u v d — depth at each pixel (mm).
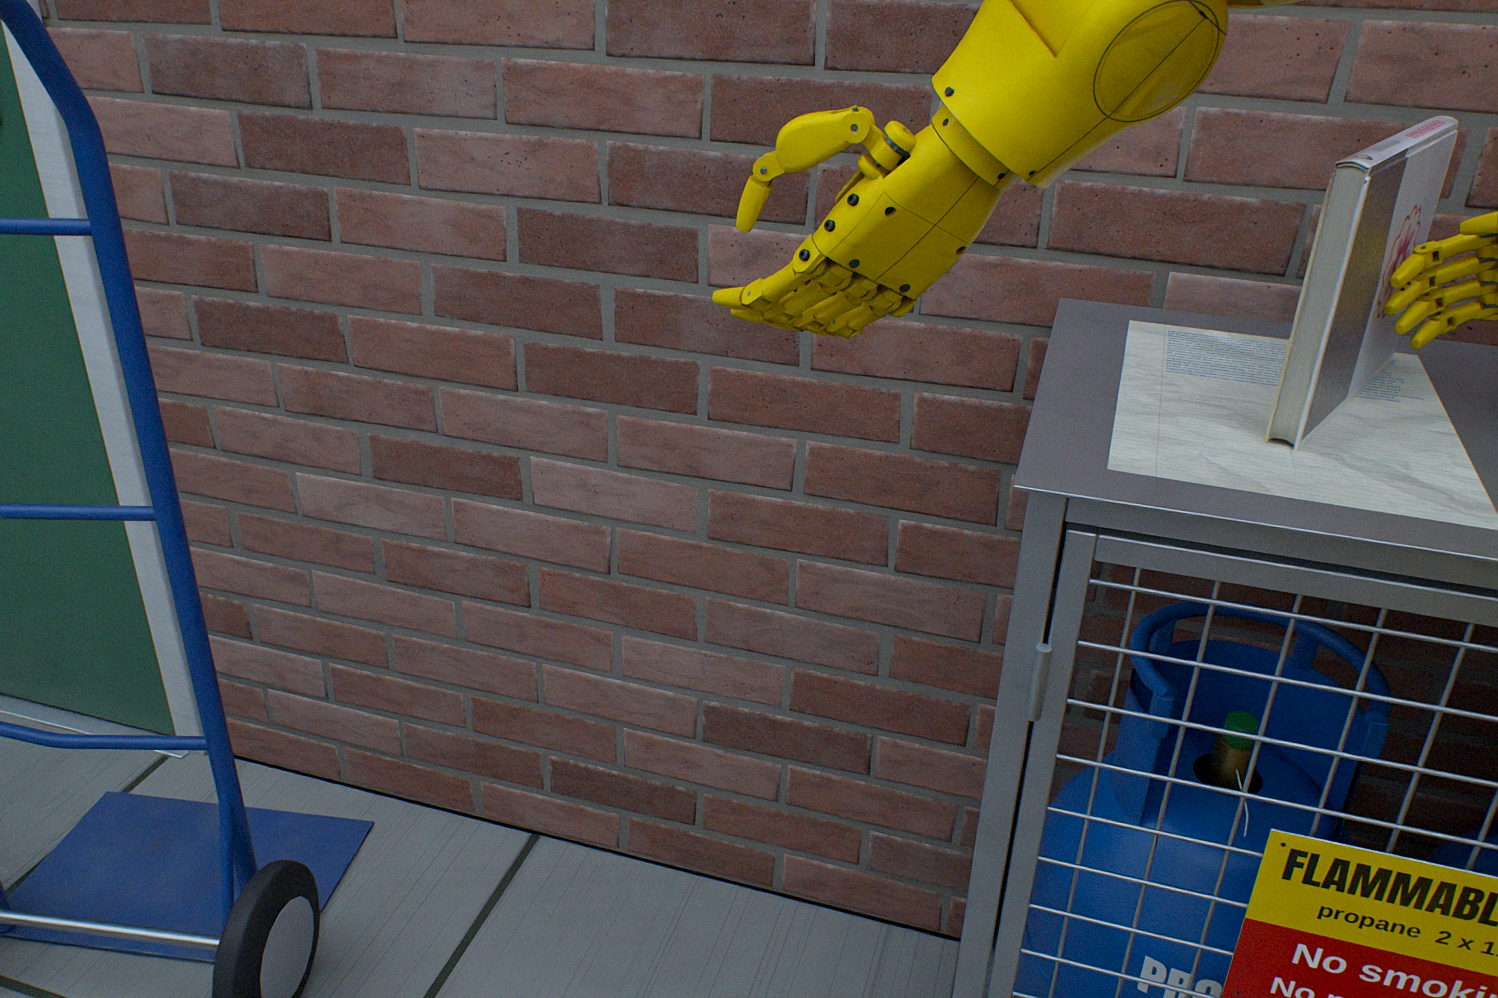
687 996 1443
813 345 1235
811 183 1164
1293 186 1035
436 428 1431
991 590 1300
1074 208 1096
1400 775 1246
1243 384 937
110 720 1882
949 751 1410
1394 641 1184
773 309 668
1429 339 889
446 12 1198
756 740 1488
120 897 1549
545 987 1450
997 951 958
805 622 1390
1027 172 565
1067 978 1095
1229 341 1029
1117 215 1087
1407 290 868
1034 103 540
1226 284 1085
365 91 1264
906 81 1096
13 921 1389
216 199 1380
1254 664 1117
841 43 1096
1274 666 1107
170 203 1407
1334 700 1063
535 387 1362
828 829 1520
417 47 1227
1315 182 1028
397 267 1348
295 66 1275
